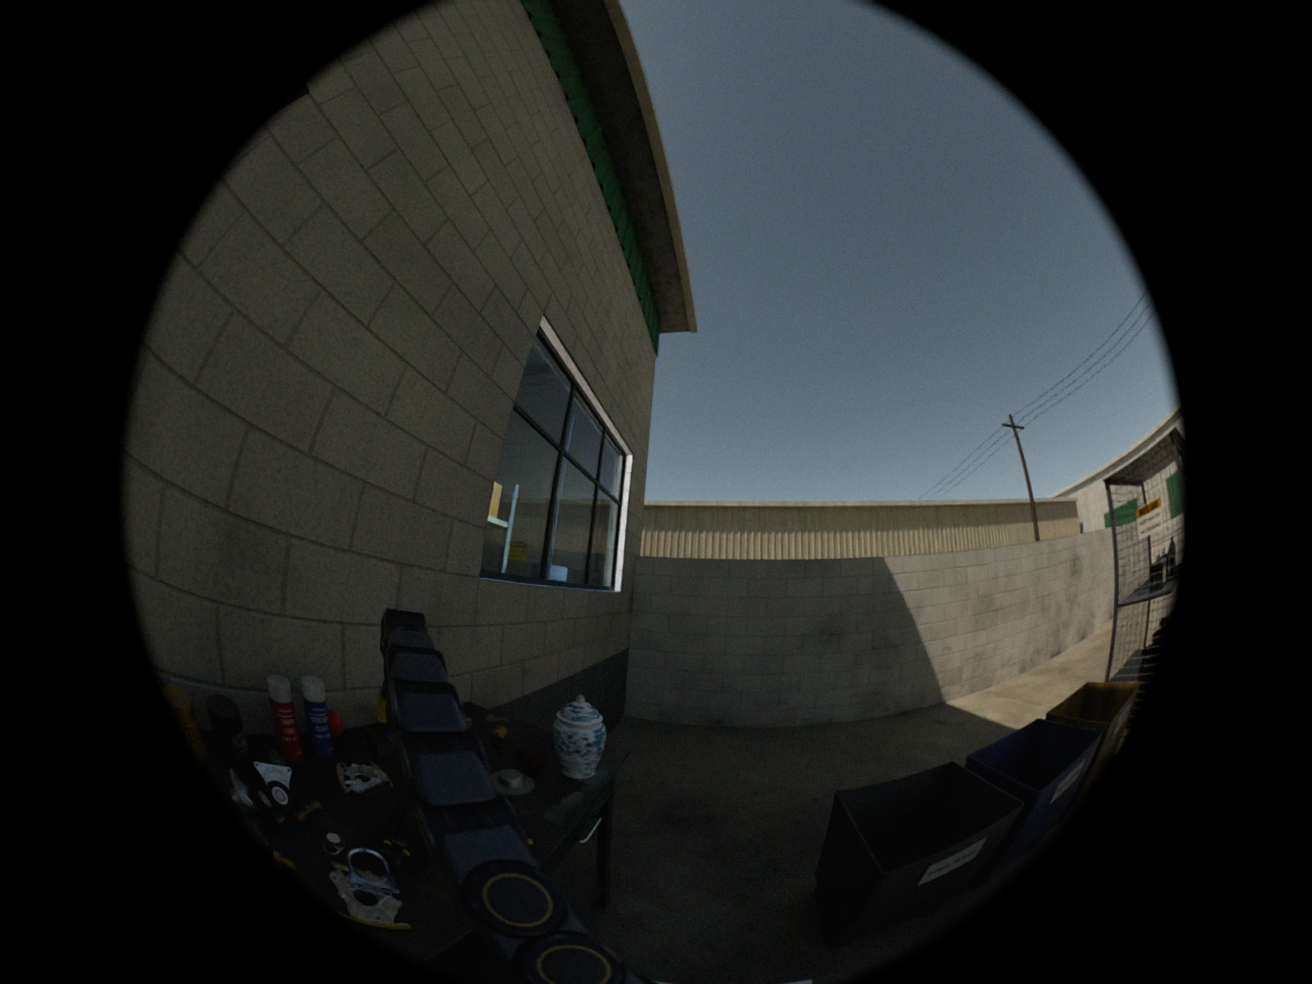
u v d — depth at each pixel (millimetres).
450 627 1000
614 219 2577
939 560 2754
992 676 2053
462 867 67
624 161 2328
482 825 103
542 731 902
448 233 835
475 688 1066
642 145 2131
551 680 1677
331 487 581
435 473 978
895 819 593
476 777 135
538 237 1432
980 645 2263
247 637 262
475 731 775
